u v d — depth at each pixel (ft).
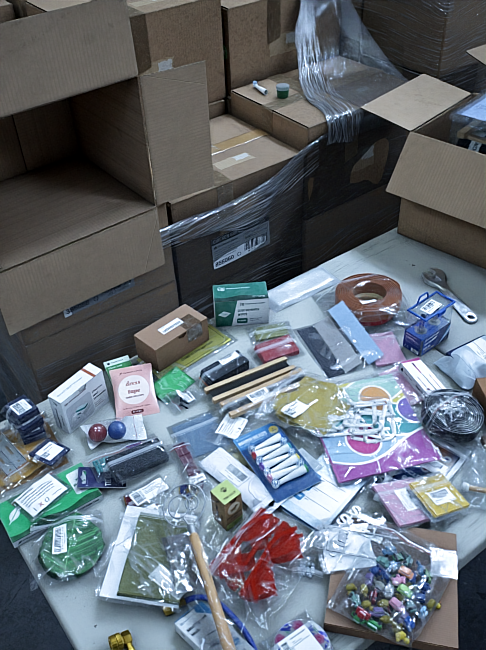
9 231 5.012
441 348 4.888
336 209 6.650
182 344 4.837
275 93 6.480
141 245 5.273
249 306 5.060
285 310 5.283
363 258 5.766
